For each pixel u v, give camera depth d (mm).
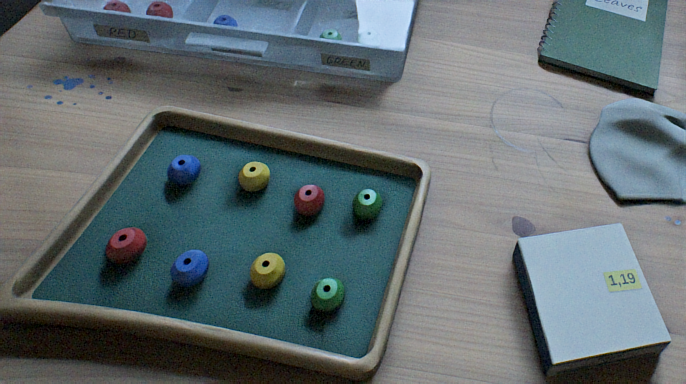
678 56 565
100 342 350
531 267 379
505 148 469
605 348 351
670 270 413
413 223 394
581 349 349
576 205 440
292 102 479
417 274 391
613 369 365
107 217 391
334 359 334
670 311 393
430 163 452
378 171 434
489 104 499
